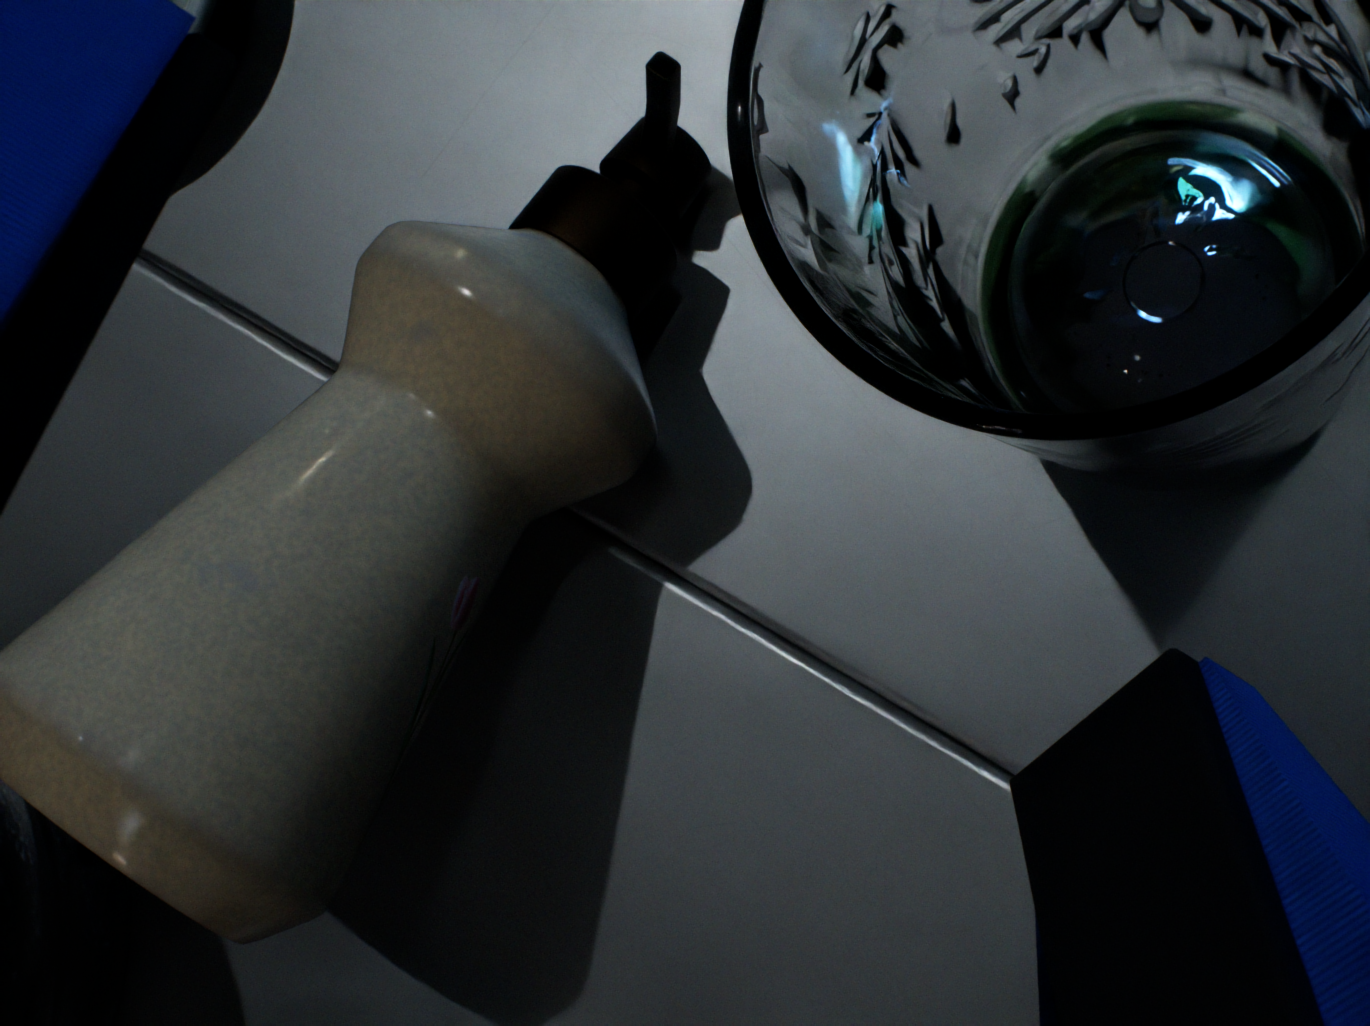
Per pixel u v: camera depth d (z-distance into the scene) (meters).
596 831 0.358
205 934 0.390
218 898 0.279
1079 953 0.073
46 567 0.408
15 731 0.275
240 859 0.275
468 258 0.301
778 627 0.345
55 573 0.407
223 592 0.283
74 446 0.406
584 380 0.303
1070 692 0.325
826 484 0.342
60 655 0.279
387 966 0.374
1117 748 0.078
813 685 0.342
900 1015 0.335
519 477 0.310
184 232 0.397
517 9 0.368
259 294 0.389
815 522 0.343
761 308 0.348
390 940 0.374
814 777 0.342
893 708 0.338
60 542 0.407
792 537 0.345
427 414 0.302
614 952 0.356
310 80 0.386
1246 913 0.066
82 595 0.291
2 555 0.413
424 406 0.302
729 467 0.349
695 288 0.353
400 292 0.305
